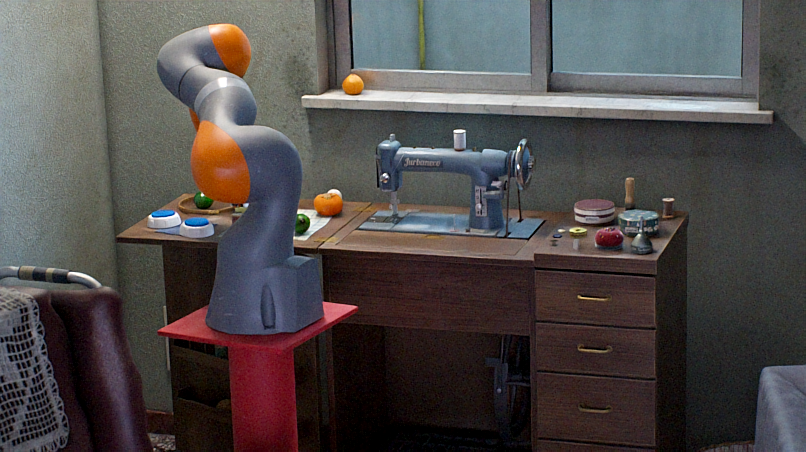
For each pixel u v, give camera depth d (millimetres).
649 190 5238
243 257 4376
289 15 5412
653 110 5145
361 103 5386
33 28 5234
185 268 5333
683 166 5193
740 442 5222
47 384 3732
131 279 5786
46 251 5368
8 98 5126
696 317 5294
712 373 5323
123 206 5728
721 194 5182
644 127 5196
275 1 5414
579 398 4910
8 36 5109
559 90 5372
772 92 5070
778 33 5025
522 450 5467
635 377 4866
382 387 5524
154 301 5782
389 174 5148
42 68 5292
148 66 5583
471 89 5415
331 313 4517
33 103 5255
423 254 4930
